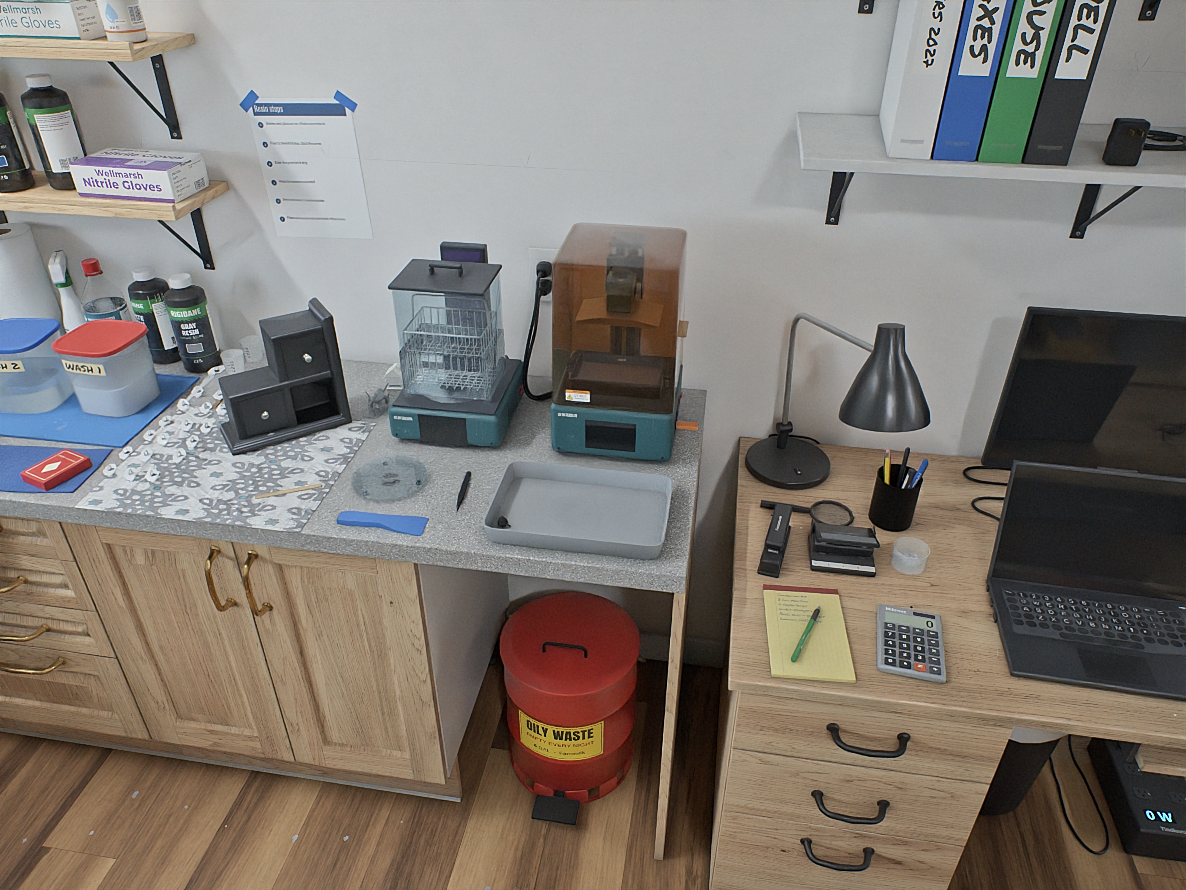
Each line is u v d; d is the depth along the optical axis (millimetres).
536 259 1776
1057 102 1220
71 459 1597
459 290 1522
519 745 1955
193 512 1499
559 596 1995
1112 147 1251
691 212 1676
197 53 1667
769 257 1698
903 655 1353
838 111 1534
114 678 1840
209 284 1945
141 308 1872
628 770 2049
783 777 1486
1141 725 1264
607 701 1827
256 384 1637
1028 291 1651
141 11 1543
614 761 1960
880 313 1723
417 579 1538
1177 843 1835
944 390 1790
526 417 1765
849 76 1501
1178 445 1580
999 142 1261
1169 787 1919
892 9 1436
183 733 1909
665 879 1835
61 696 1911
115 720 1925
